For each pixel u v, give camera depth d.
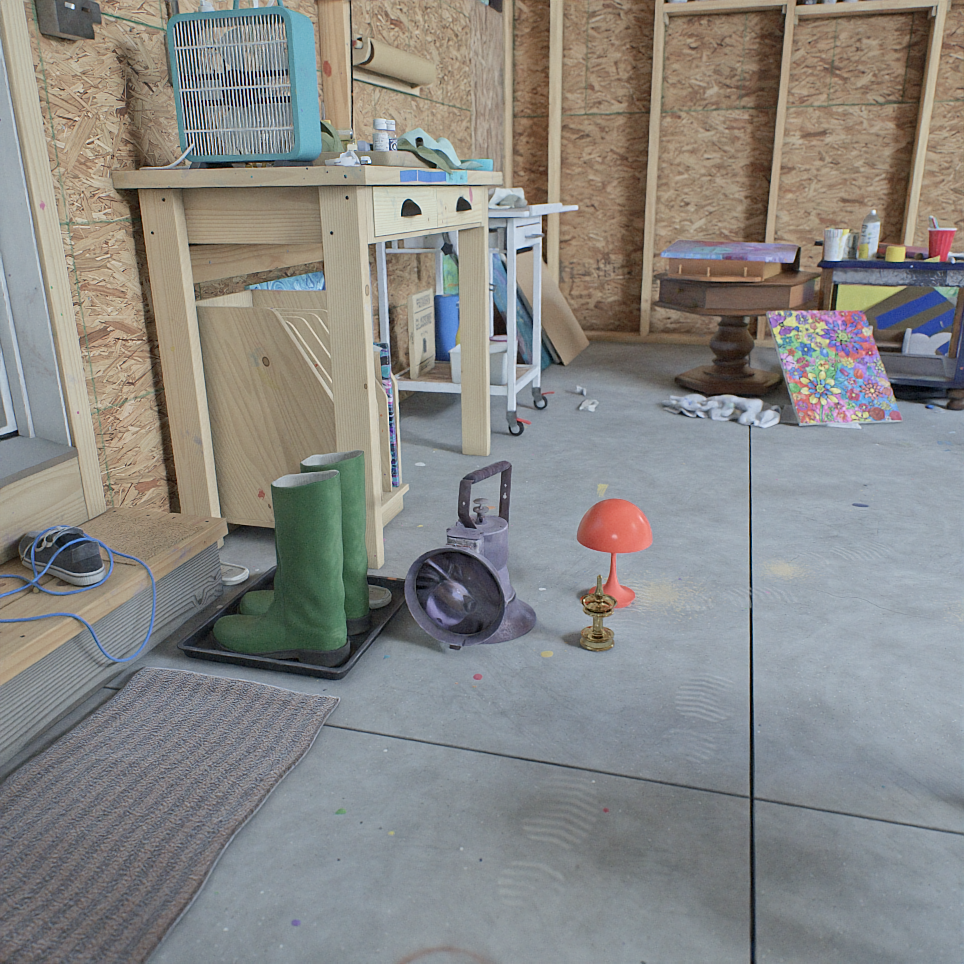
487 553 1.708
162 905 1.081
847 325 3.402
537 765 1.347
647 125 4.722
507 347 3.032
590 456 2.887
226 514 2.198
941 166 4.393
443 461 2.856
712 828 1.210
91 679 1.544
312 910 1.082
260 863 1.159
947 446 2.941
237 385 2.068
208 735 1.423
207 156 1.843
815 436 3.079
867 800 1.261
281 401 2.048
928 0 4.078
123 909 1.080
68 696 1.491
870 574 1.988
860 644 1.687
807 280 3.492
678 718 1.461
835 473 2.683
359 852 1.175
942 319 4.319
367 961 1.009
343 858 1.165
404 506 2.456
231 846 1.189
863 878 1.119
